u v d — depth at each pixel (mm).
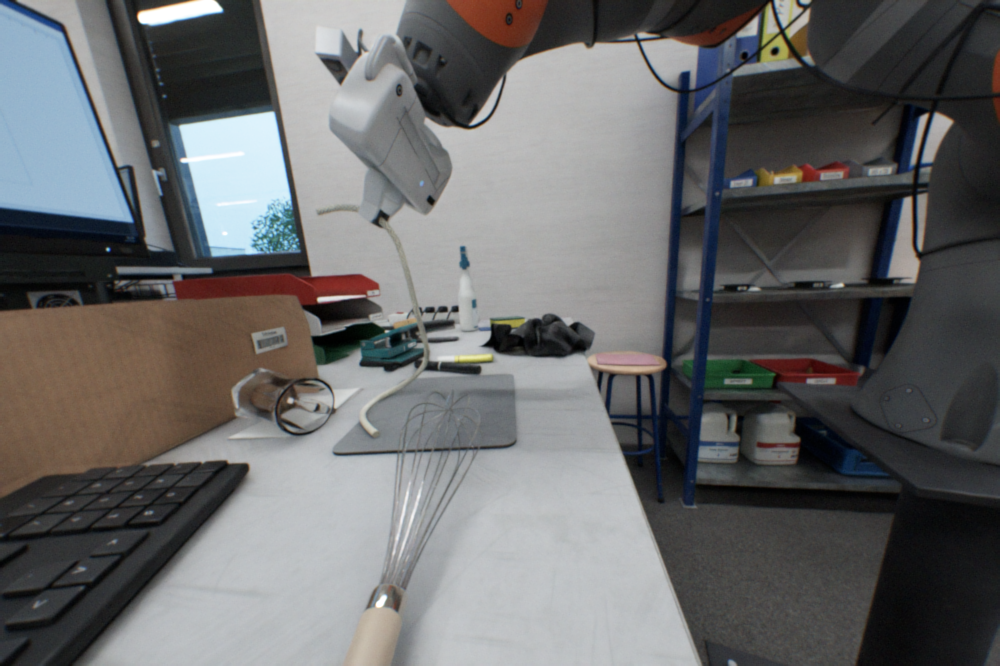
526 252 1605
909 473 342
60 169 425
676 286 1542
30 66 410
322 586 178
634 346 1635
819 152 1343
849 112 1298
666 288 1531
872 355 1489
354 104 246
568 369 552
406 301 1755
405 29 291
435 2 279
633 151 1438
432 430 347
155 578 189
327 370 627
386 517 228
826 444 1363
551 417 372
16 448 241
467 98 323
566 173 1497
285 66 1566
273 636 154
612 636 147
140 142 1886
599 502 232
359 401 454
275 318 487
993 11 301
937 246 411
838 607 934
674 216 1434
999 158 336
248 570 191
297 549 204
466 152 1538
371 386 517
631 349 1641
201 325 379
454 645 146
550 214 1548
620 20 363
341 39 291
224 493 249
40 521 199
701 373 1221
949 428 381
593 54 1376
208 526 228
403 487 260
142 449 318
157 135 1862
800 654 827
